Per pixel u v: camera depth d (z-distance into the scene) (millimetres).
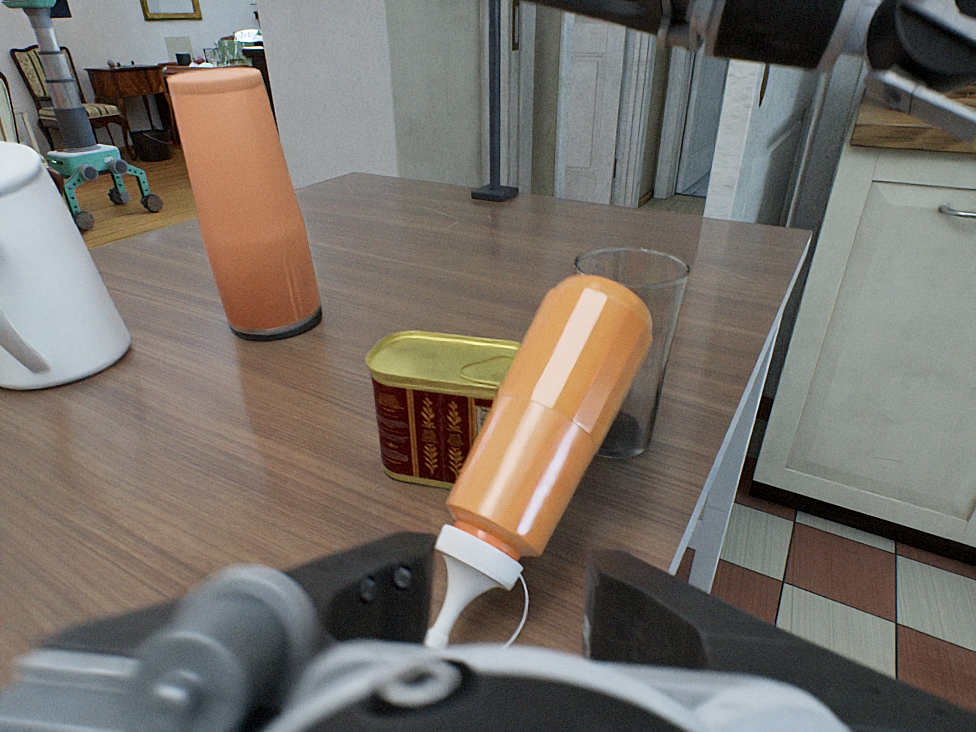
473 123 1945
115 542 355
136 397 493
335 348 560
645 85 3306
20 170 471
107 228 3587
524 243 810
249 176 499
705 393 482
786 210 1561
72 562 342
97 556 346
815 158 1543
